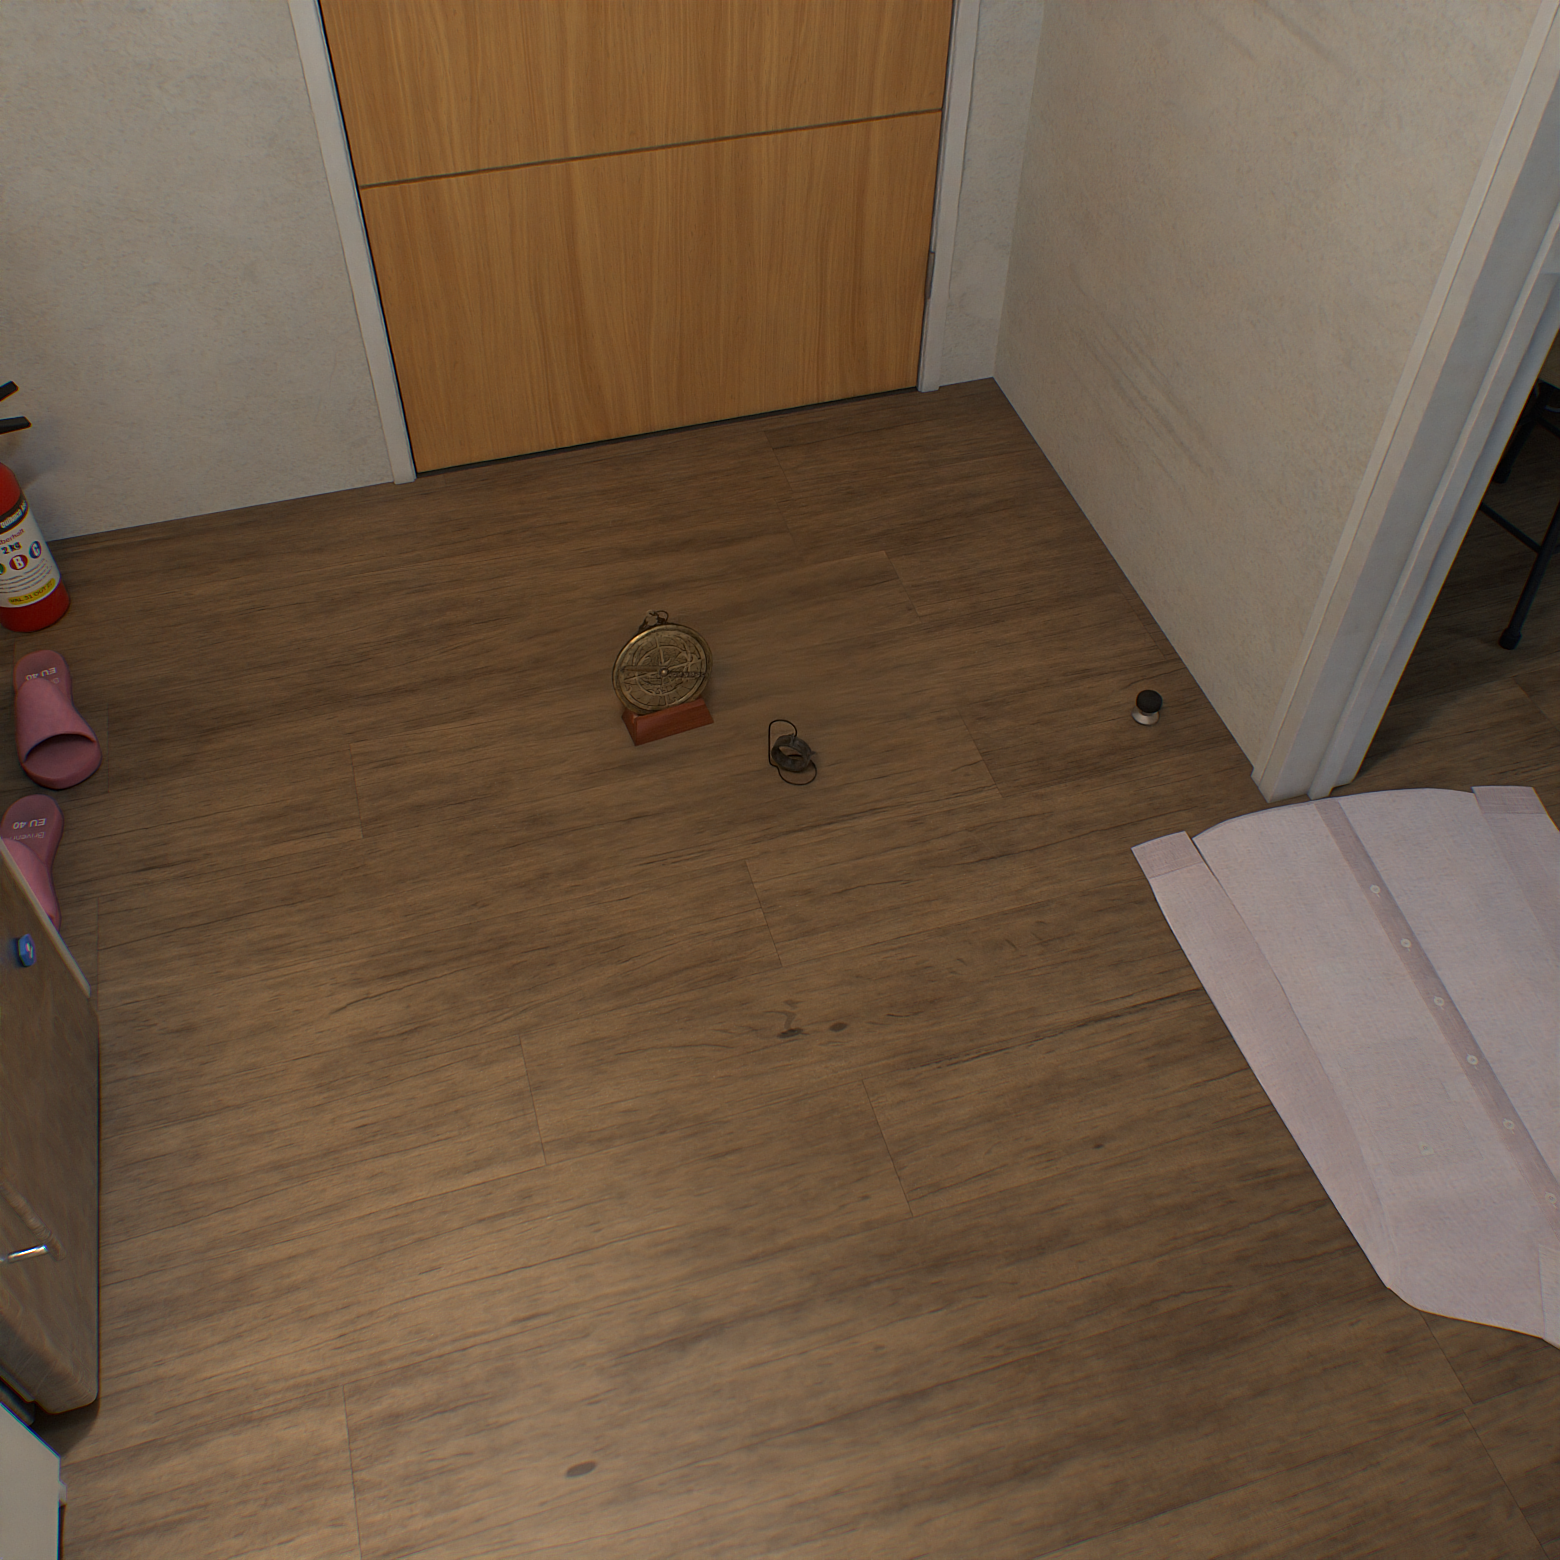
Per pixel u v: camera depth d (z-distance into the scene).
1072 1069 1.878
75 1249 1.582
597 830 2.122
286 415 2.480
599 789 2.172
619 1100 1.841
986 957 1.988
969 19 2.327
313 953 1.978
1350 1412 1.607
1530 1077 1.874
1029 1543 1.518
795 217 2.498
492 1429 1.584
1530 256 1.545
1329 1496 1.551
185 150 2.132
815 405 2.794
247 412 2.455
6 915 1.590
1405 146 1.629
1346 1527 1.532
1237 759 2.227
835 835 2.121
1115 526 2.494
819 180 2.462
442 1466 1.559
